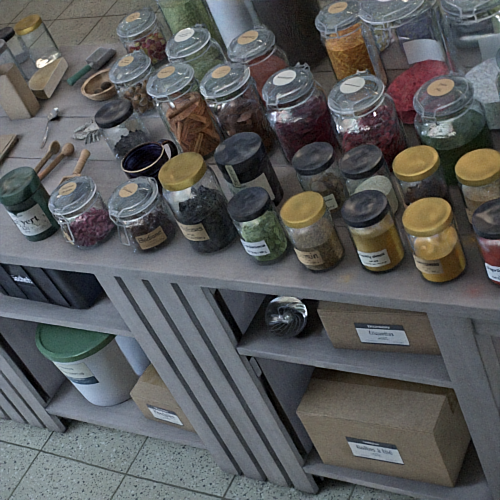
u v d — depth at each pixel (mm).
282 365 2073
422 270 1492
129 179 1902
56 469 2594
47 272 2105
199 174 1656
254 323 1951
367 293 1544
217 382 2056
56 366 2633
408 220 1455
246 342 1921
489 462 1808
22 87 2333
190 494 2375
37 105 2375
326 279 1600
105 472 2524
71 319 2168
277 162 1876
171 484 2418
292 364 2107
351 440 2030
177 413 2323
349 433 2016
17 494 2581
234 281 1683
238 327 1927
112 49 2420
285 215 1566
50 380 2618
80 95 2356
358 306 1724
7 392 2636
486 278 1476
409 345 1729
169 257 1790
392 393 1983
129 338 2450
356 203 1525
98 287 2185
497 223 1384
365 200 1523
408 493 2041
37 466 2627
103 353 2397
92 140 2185
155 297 1927
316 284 1600
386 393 1988
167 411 2341
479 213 1411
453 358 1622
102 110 2042
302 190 1787
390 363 1753
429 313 1563
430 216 1444
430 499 2017
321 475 2160
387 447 1990
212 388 2111
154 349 2075
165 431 2396
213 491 2357
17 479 2619
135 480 2469
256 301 1972
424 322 1672
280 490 2288
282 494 2279
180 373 2129
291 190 1799
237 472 2346
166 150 2047
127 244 1791
